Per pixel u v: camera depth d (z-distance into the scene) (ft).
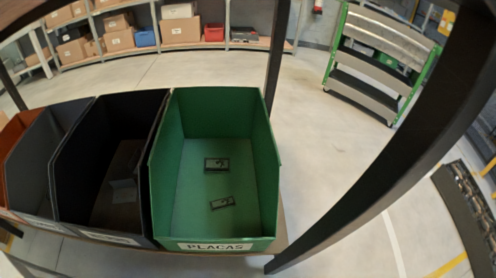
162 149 1.533
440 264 1.698
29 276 0.683
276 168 1.308
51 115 1.976
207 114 2.184
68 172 1.452
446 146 0.283
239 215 1.837
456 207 2.077
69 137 1.450
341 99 4.548
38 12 1.089
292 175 2.958
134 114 2.154
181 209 1.872
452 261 1.642
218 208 1.871
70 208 1.457
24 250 1.936
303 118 3.893
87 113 1.695
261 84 4.776
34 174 1.716
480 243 1.311
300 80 5.071
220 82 4.802
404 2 4.172
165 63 5.784
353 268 1.991
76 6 4.417
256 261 2.156
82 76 5.789
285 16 1.458
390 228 2.276
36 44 4.774
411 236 2.137
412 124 0.353
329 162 3.131
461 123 0.218
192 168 2.191
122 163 2.233
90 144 1.795
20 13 0.882
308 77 5.256
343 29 3.292
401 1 4.269
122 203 1.890
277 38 1.654
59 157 1.327
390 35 2.509
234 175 2.133
